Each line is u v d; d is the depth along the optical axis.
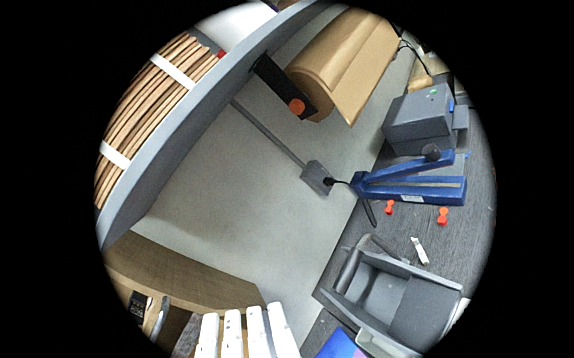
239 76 0.273
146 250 0.335
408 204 0.597
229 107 0.476
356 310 0.416
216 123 0.463
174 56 0.182
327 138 0.677
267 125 0.542
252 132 0.519
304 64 0.305
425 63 0.943
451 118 0.518
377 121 0.846
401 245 0.540
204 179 0.459
